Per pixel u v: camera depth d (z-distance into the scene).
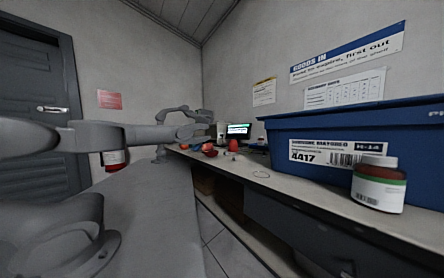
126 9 1.026
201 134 1.598
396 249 0.130
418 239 0.126
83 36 0.865
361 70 0.533
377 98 0.503
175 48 1.348
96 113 0.933
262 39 0.895
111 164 0.897
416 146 0.168
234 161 0.473
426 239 0.126
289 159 0.305
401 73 0.456
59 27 0.789
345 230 0.169
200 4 1.076
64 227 0.134
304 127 0.262
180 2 1.057
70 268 0.150
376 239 0.141
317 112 0.238
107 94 0.970
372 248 0.151
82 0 0.852
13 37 0.734
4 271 0.165
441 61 0.397
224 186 0.940
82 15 0.856
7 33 0.720
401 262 0.135
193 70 1.530
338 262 0.178
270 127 0.323
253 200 0.299
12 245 0.204
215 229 0.847
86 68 0.884
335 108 0.216
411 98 0.158
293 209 0.224
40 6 0.736
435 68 0.406
